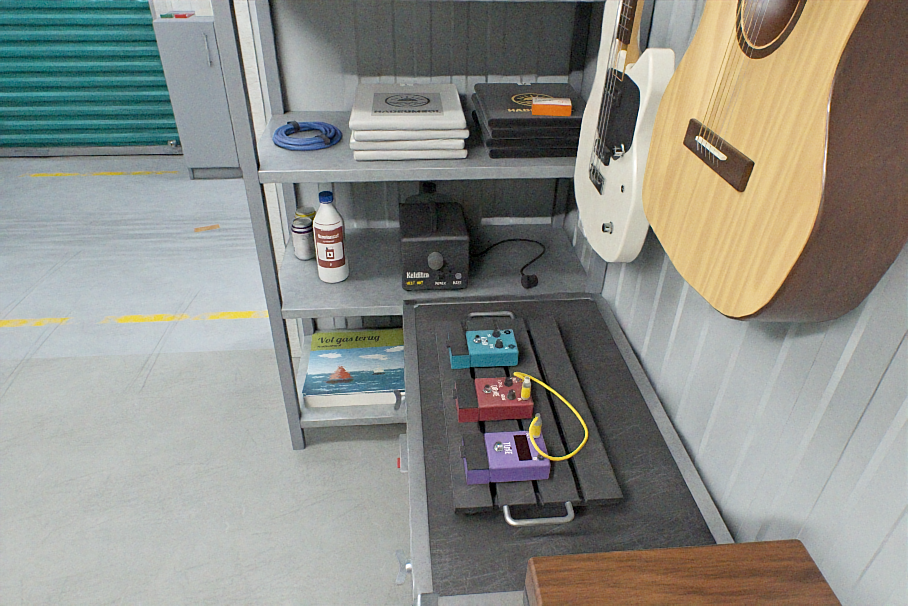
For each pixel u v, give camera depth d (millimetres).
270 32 1619
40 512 1688
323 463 1846
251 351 2285
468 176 1440
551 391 1148
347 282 1718
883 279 688
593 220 1250
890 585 690
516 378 1156
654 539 959
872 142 542
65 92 3690
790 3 667
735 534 1025
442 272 1642
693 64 766
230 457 1860
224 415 2007
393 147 1436
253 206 1434
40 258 2829
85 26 3504
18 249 2895
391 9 1643
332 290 1683
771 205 607
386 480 1796
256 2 1578
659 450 1113
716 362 1056
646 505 1012
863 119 540
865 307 713
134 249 2911
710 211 719
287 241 2005
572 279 1749
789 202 580
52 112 3734
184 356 2255
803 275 581
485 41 1713
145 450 1878
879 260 575
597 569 607
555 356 1276
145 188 3498
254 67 1695
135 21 3499
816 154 546
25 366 2196
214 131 3443
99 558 1575
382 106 1492
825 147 539
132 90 3717
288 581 1530
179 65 3237
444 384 1199
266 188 1892
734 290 667
